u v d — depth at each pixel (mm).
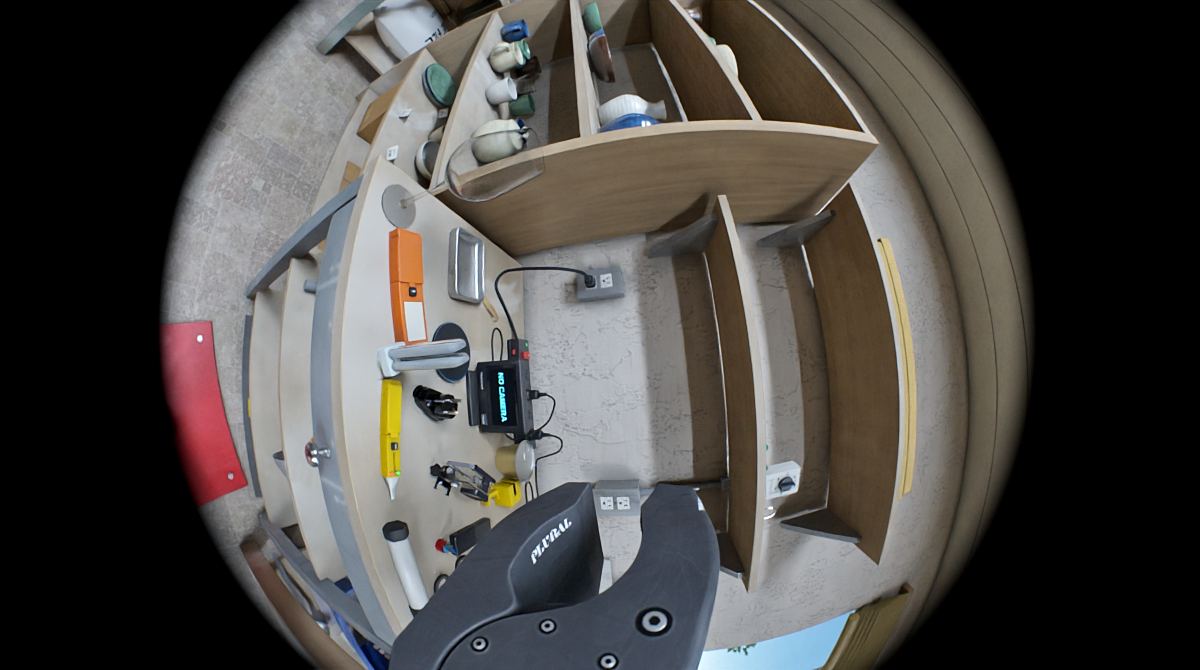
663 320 675
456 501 359
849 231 407
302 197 618
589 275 648
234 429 330
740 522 452
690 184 488
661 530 73
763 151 376
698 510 83
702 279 670
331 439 227
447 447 372
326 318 254
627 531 611
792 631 426
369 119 727
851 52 541
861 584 400
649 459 632
